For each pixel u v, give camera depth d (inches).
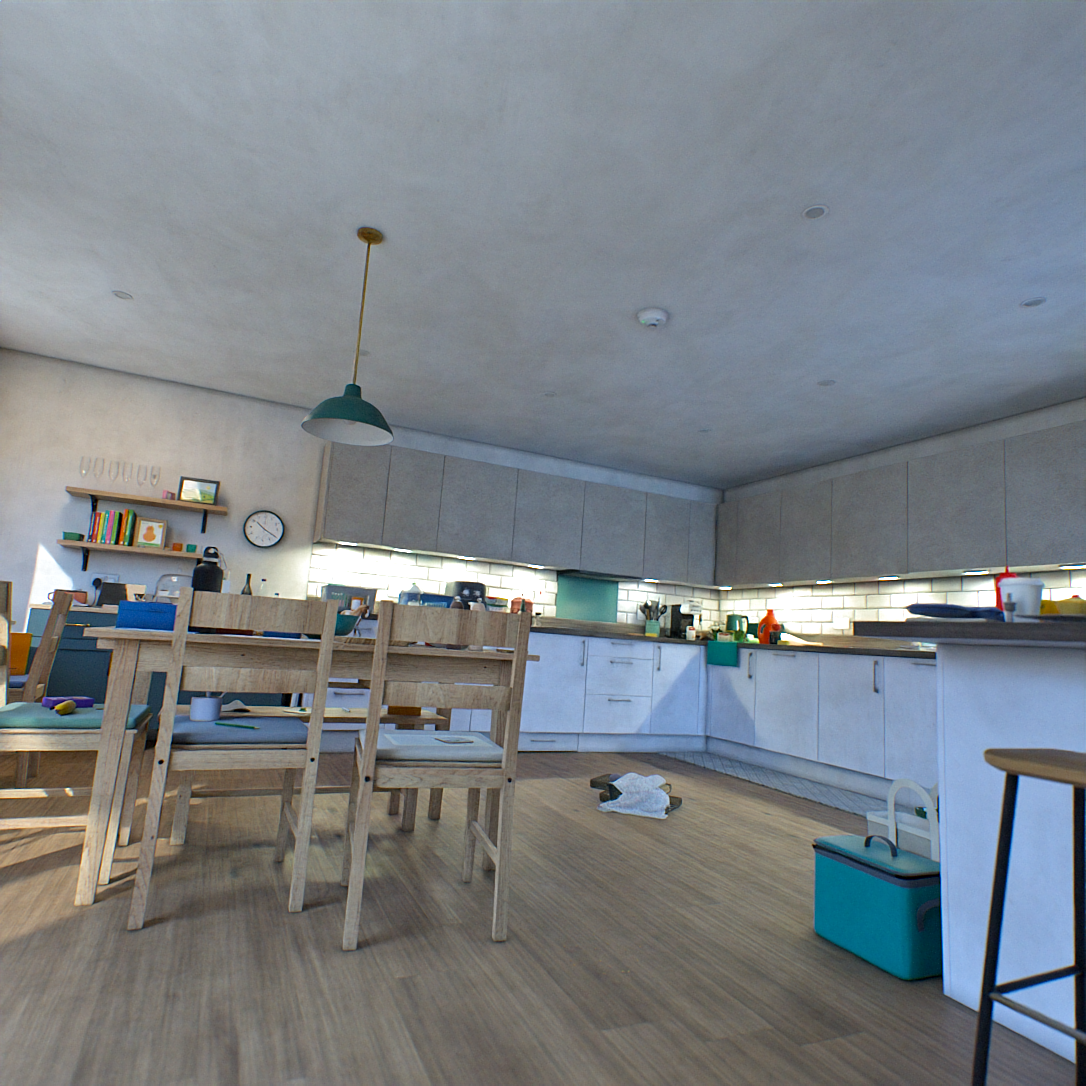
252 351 163.53
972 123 81.53
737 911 87.11
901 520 176.97
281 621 78.90
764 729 199.42
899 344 136.93
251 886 84.02
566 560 216.89
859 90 77.80
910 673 160.47
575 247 111.22
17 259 129.37
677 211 100.51
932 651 158.84
